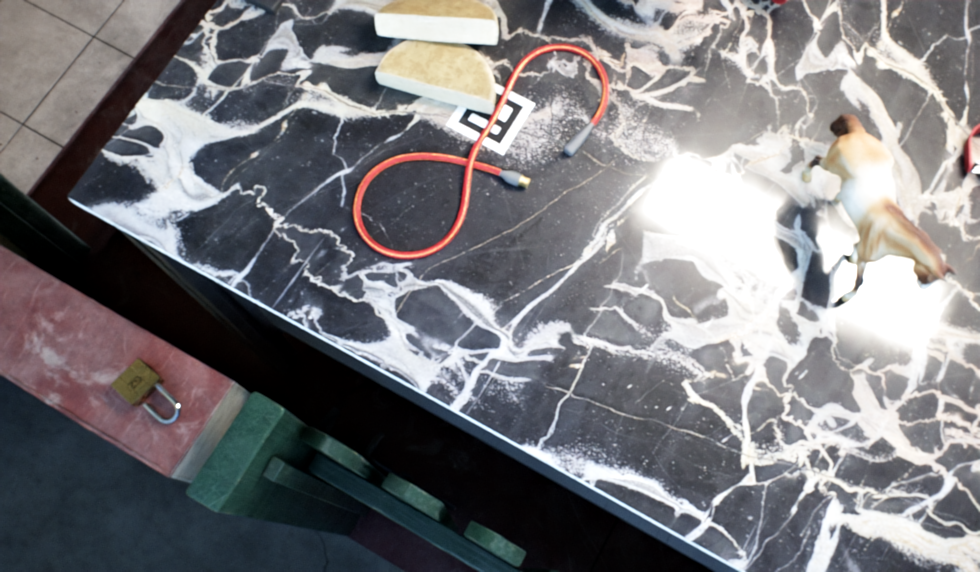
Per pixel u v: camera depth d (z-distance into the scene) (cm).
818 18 108.7
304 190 100.6
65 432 181.4
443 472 180.3
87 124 201.0
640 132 103.7
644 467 92.5
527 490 179.7
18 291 101.8
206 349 186.6
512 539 176.9
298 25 106.8
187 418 98.0
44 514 176.6
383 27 102.7
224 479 90.2
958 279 99.3
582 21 107.8
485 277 98.1
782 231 100.5
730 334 96.9
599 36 107.3
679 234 100.1
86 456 180.1
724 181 102.1
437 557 175.6
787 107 105.0
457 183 101.3
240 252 98.3
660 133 103.7
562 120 103.9
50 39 207.1
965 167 102.9
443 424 183.1
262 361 186.1
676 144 103.3
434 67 102.4
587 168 102.2
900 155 103.6
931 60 107.3
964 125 104.9
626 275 98.6
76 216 194.6
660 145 103.3
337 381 185.2
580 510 178.8
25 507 176.9
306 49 105.9
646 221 100.5
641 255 99.3
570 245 99.4
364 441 181.8
